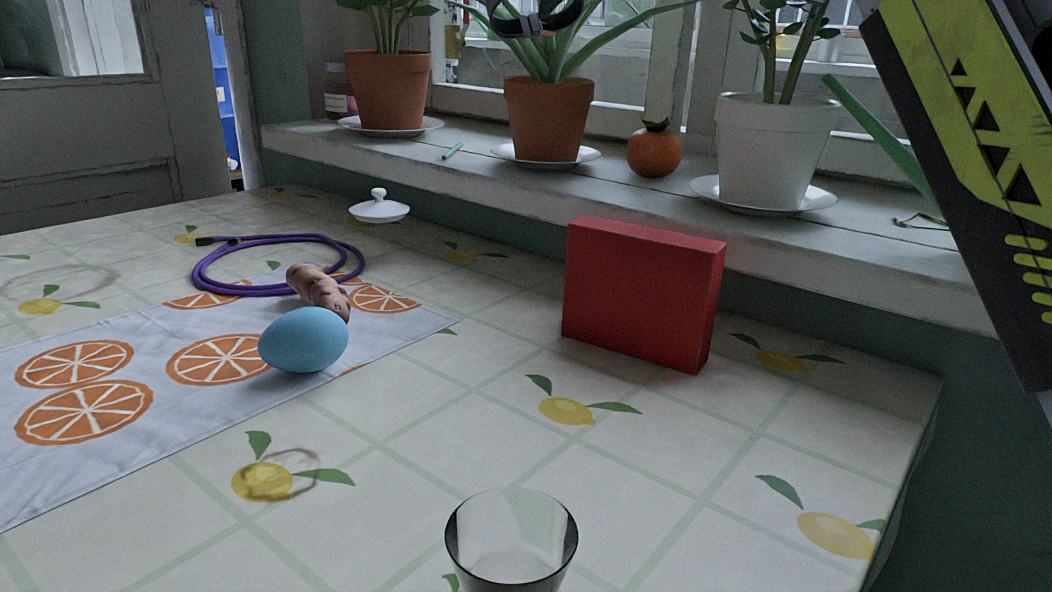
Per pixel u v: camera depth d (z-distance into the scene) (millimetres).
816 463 497
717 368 628
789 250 603
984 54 187
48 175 1110
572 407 557
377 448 496
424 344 653
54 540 401
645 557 405
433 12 996
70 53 1771
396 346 645
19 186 1090
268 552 398
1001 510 647
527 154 852
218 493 444
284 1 1121
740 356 652
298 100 1182
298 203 1103
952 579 697
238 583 376
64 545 398
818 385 605
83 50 1771
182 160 1281
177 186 1289
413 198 1063
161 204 1284
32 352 610
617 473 478
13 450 478
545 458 492
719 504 451
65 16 1726
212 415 527
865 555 413
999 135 186
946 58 197
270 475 463
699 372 620
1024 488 628
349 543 407
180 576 379
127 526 414
